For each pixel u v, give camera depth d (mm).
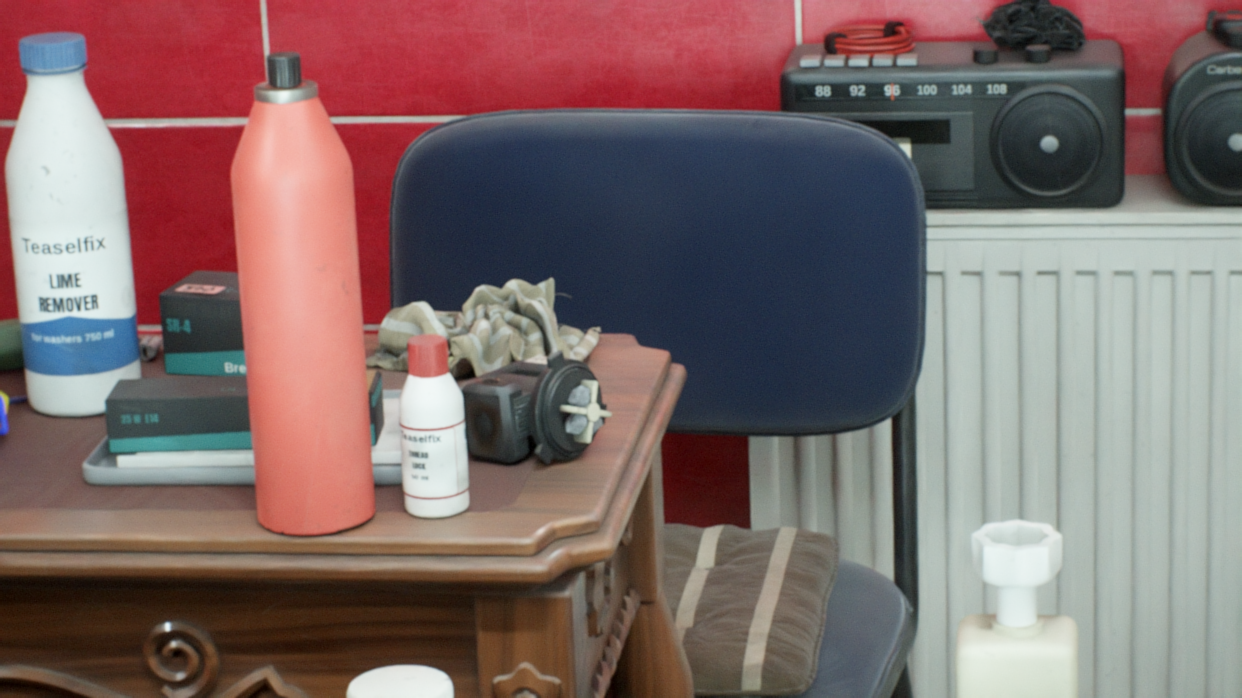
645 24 2825
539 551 1690
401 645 1737
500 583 1681
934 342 2731
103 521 1737
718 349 2571
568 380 1789
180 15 2886
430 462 1705
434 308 2620
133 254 2962
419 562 1687
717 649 2286
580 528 1711
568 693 1718
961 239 2694
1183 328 2688
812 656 2316
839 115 2674
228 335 1989
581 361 1805
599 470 1787
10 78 2928
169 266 2960
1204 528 2745
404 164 2620
